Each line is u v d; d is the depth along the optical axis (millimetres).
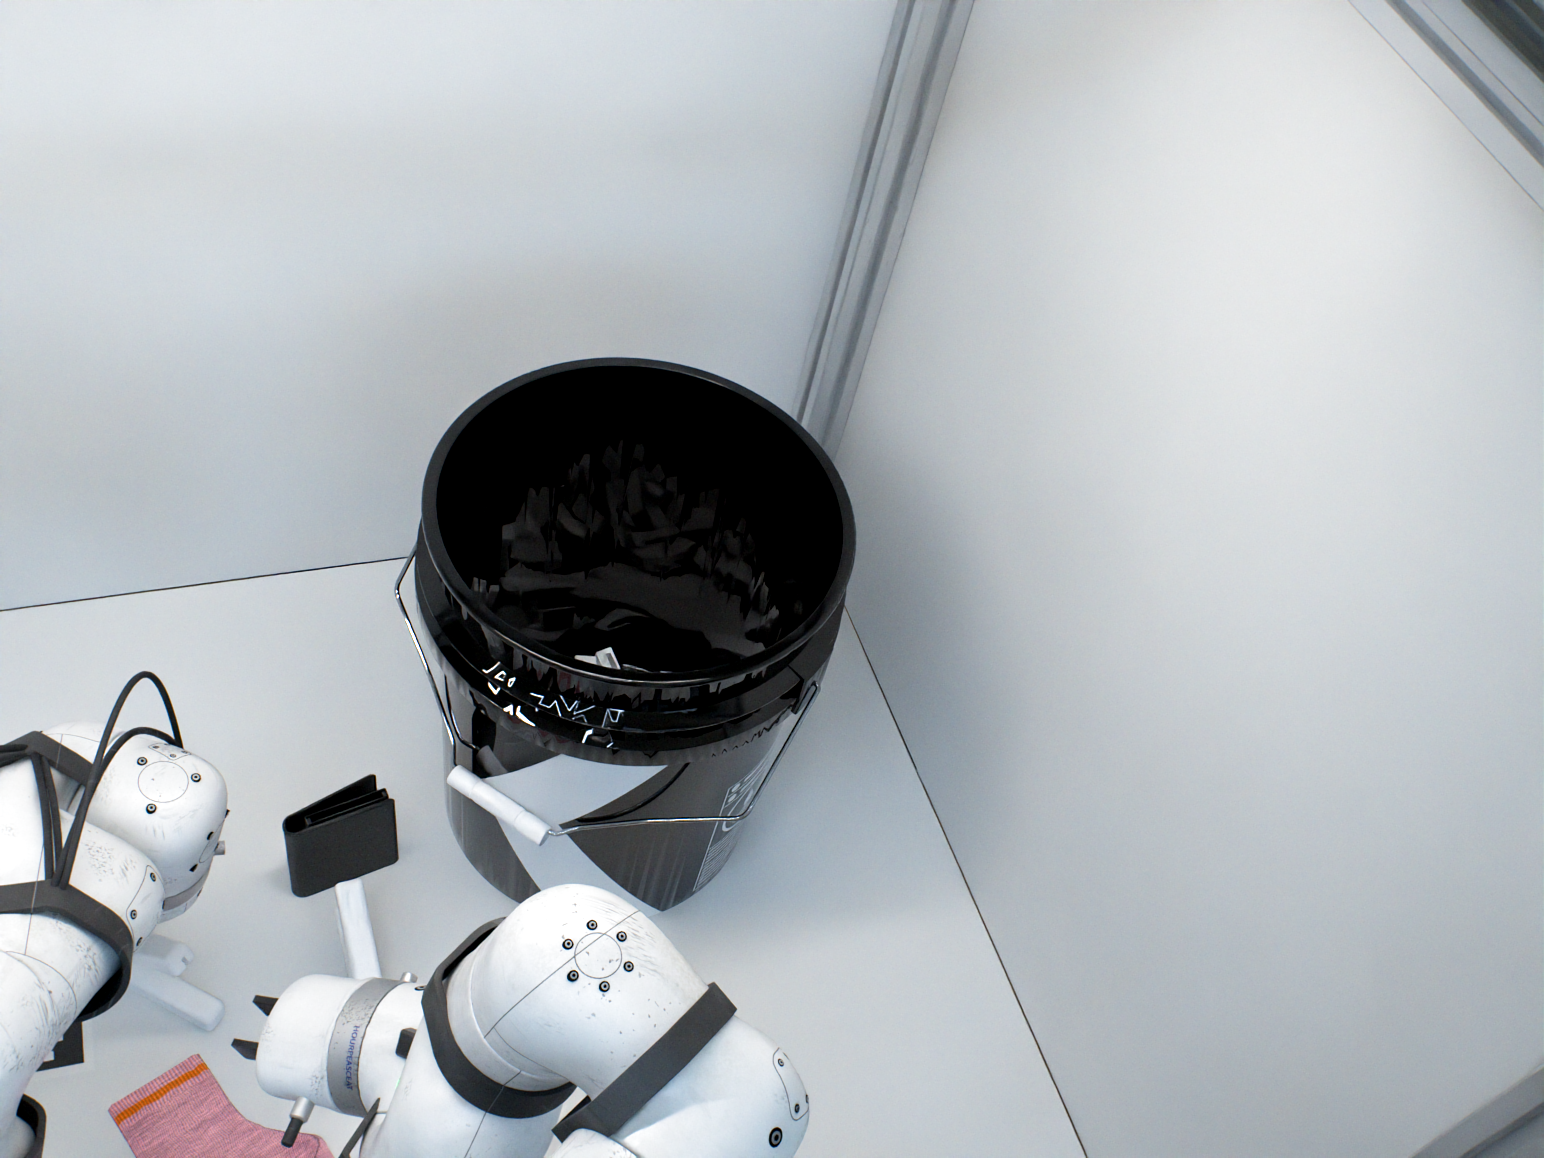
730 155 1179
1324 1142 899
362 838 1180
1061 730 1120
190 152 1035
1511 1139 712
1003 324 1115
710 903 1262
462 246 1167
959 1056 1216
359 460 1314
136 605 1350
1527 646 703
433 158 1098
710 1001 658
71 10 932
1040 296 1061
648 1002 645
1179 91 886
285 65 1007
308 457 1293
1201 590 933
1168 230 914
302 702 1317
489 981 661
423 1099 730
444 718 1126
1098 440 1017
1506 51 617
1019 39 1041
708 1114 634
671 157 1163
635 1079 629
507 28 1036
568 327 1267
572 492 1206
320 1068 851
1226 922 961
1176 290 915
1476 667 735
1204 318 893
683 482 1204
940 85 1139
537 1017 645
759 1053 657
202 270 1112
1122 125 943
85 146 1007
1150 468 965
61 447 1202
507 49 1048
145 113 1002
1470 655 737
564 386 1112
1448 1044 789
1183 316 912
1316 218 794
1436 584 752
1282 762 885
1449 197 708
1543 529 685
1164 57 894
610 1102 627
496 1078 708
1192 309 903
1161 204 917
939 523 1262
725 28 1089
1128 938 1076
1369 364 773
